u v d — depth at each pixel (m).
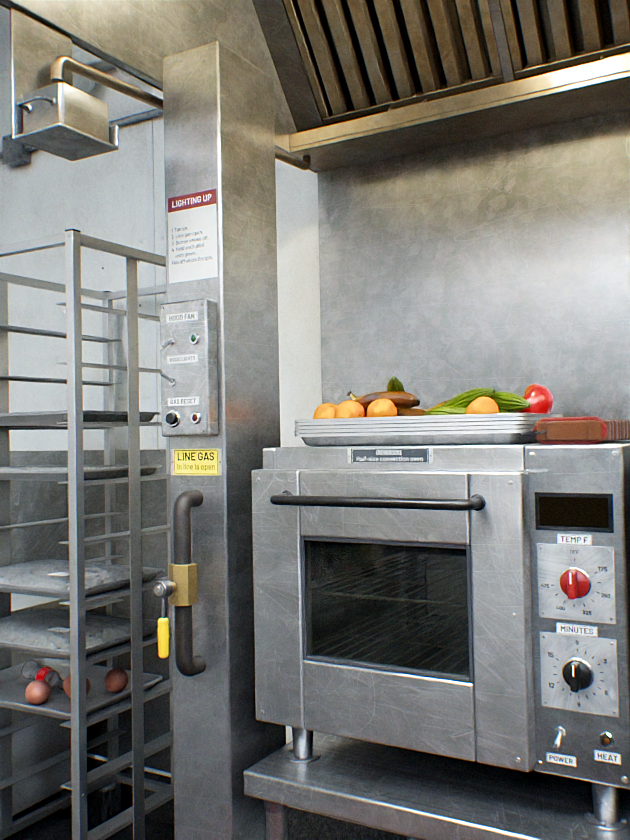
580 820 1.303
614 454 1.251
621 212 1.962
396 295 2.255
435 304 2.197
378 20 2.026
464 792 1.410
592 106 1.940
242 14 2.041
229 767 1.547
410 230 2.236
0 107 3.083
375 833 2.267
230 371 1.581
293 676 1.483
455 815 1.327
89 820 2.674
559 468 1.293
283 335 2.443
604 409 1.977
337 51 2.074
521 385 2.078
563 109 1.954
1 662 2.289
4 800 2.287
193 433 1.552
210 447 1.576
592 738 1.264
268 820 1.526
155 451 2.683
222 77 1.587
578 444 1.290
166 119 1.638
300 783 1.459
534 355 2.063
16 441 3.023
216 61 1.578
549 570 1.298
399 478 1.382
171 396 1.580
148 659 2.690
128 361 2.060
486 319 2.126
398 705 1.379
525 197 2.078
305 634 1.474
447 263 2.181
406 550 2.052
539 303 2.058
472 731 1.314
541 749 1.303
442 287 2.188
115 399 2.779
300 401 2.411
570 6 1.846
